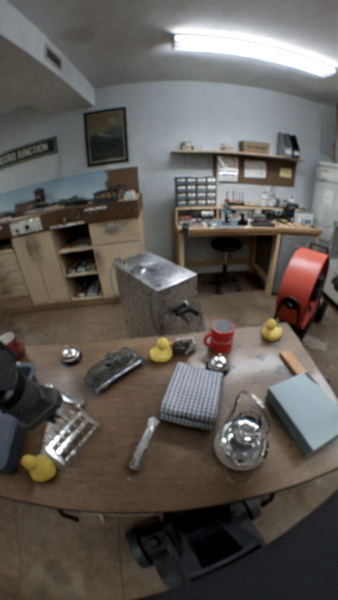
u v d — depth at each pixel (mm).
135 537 643
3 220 1731
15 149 1756
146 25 672
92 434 545
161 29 733
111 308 2357
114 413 606
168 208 2484
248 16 562
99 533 742
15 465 415
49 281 2130
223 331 843
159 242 2699
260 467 469
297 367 713
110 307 2373
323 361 1673
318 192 2219
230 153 2150
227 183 2395
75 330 2061
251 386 680
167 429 569
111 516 829
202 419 534
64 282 2165
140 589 510
